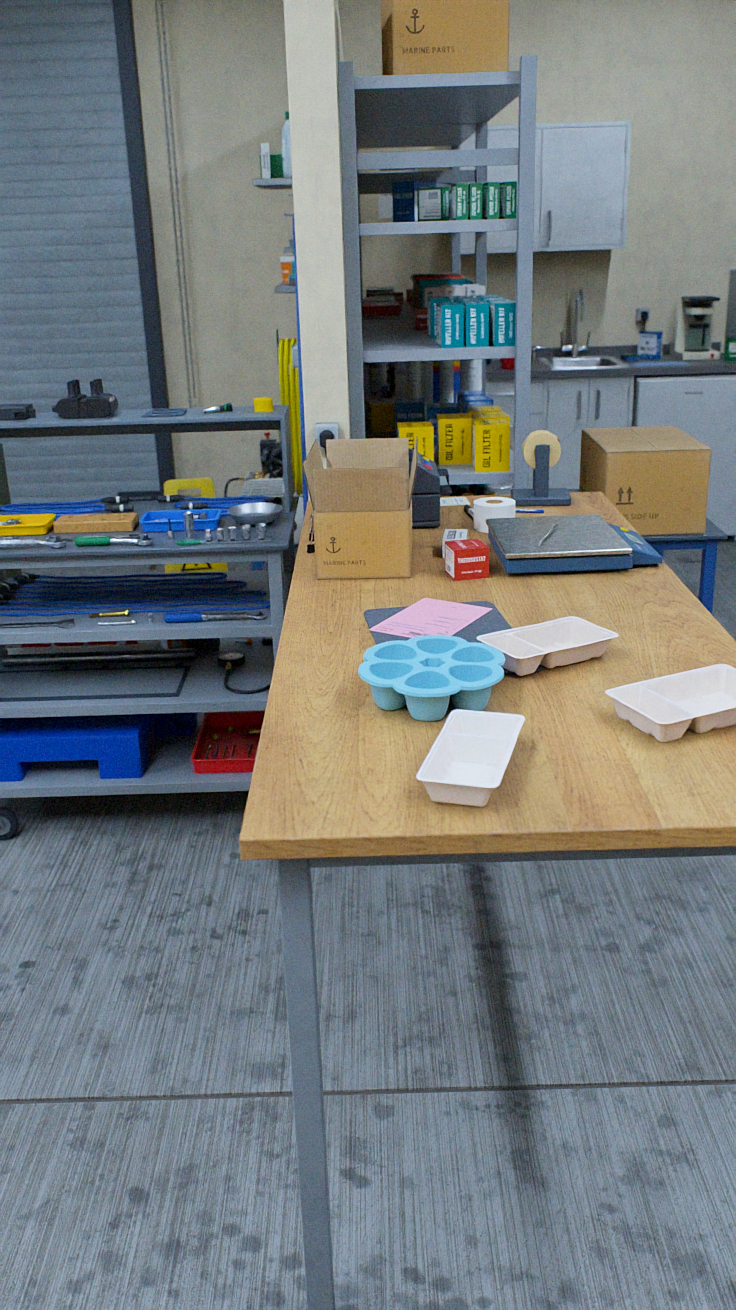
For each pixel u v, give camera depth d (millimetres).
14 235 5759
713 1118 2107
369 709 1712
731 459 5639
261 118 5647
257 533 2834
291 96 2733
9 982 2556
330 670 1868
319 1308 1692
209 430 3232
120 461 6177
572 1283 1789
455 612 2114
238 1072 2260
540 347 5814
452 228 2970
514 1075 2229
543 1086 2206
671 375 5588
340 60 3401
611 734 1603
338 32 3188
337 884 2896
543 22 5501
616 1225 1889
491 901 2802
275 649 2926
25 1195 1986
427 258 5888
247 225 5826
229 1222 1919
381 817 1398
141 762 3096
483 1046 2310
